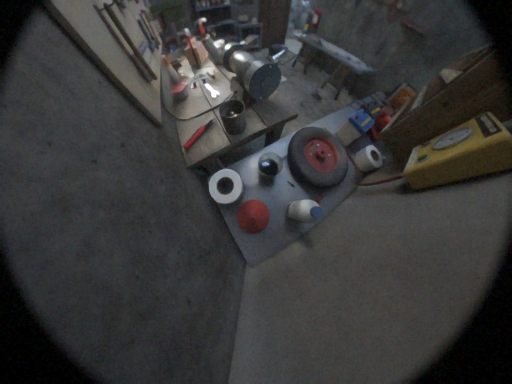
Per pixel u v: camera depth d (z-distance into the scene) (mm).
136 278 85
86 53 88
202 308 136
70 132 69
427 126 188
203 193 527
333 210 525
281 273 308
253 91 463
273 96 637
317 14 1487
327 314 114
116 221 103
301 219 354
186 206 322
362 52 1403
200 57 808
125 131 185
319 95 1973
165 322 73
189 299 130
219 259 315
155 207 196
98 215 82
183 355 53
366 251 185
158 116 347
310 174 515
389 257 130
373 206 308
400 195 235
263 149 661
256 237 494
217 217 532
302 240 450
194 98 646
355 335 61
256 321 161
